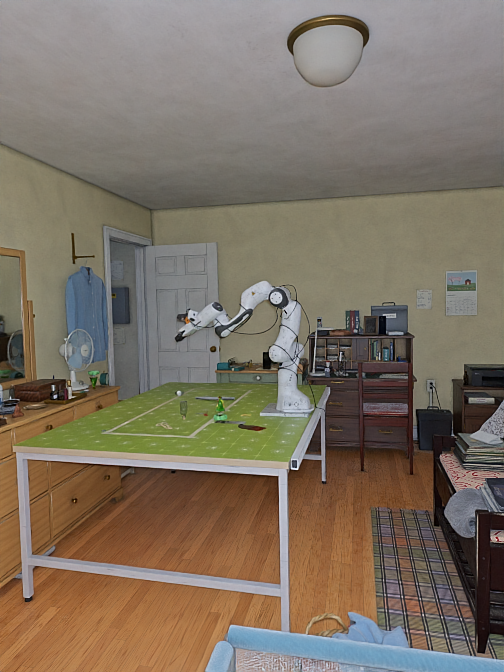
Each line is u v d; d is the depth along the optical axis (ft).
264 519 10.097
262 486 11.919
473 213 14.873
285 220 16.153
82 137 9.681
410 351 13.995
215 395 10.963
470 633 6.487
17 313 10.053
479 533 6.032
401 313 14.659
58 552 8.914
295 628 6.699
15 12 5.548
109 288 14.122
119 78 7.207
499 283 14.826
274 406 9.400
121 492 11.357
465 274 15.014
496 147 10.878
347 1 5.473
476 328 15.045
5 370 9.697
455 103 8.386
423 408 15.531
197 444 7.148
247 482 12.207
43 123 8.903
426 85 7.659
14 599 7.502
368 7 5.593
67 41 6.175
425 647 6.245
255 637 3.184
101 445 7.201
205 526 9.835
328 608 7.121
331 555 8.607
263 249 16.373
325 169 12.389
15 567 7.880
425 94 7.993
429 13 5.735
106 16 5.661
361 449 12.809
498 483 6.912
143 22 5.796
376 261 15.586
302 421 8.399
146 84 7.421
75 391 10.655
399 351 15.453
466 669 2.888
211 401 10.295
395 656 2.989
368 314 15.738
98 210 13.684
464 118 9.091
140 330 17.004
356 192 15.079
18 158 10.469
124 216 15.208
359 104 8.343
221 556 8.652
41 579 8.039
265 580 7.874
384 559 8.390
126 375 17.763
